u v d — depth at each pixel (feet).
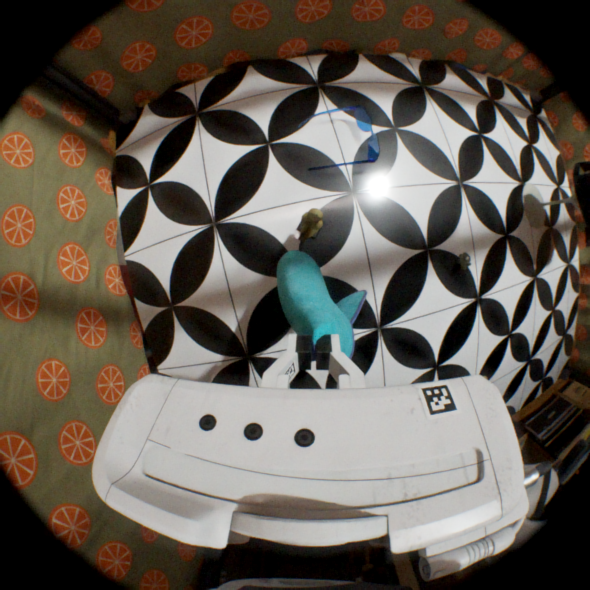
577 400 3.682
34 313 0.692
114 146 2.154
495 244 1.490
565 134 1.043
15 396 0.449
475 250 1.503
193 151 1.408
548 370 1.706
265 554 3.002
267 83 1.312
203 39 0.897
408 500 0.170
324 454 0.232
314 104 1.347
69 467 0.591
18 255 0.614
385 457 0.218
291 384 1.674
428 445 0.218
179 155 1.411
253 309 1.586
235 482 0.209
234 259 1.534
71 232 1.015
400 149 1.395
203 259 1.535
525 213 1.425
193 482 0.203
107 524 0.581
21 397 0.481
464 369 1.665
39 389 0.604
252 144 1.406
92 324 1.122
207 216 1.488
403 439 0.233
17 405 0.443
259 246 1.521
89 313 1.115
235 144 1.404
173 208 1.477
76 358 0.919
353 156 1.415
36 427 0.514
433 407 0.261
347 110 1.352
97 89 0.862
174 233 1.505
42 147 0.657
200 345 1.633
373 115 1.353
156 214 1.482
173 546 0.892
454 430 0.225
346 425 0.262
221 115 1.361
